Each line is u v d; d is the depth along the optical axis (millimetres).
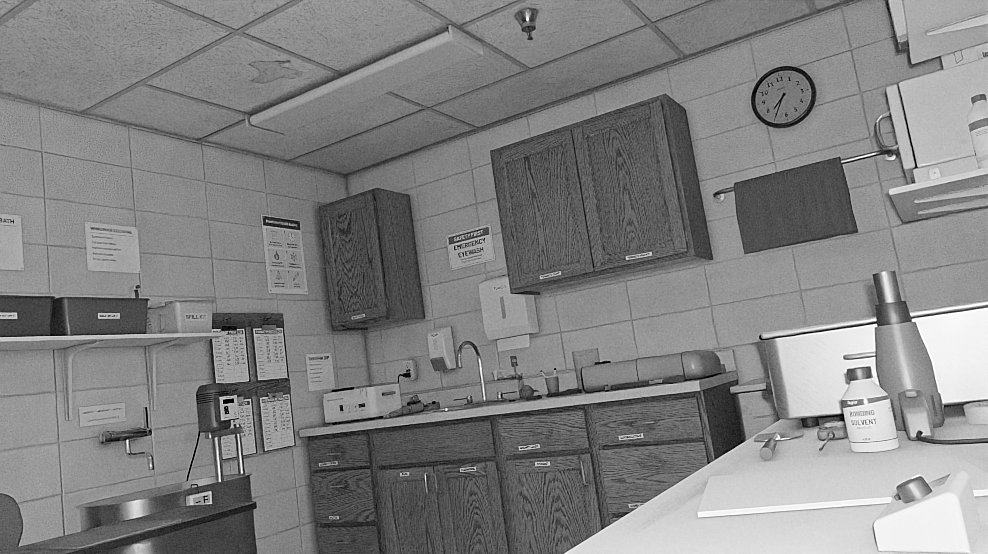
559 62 3546
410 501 3693
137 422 3292
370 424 3800
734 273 3530
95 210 3315
